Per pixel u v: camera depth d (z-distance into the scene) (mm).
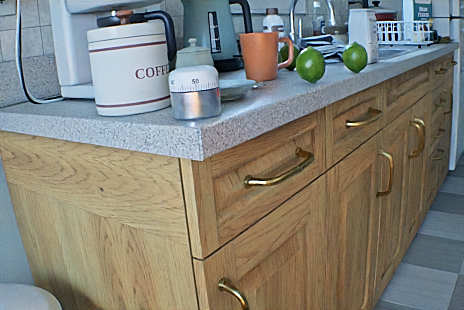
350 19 1036
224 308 594
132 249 632
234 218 589
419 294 1507
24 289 699
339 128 869
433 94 1767
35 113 702
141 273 637
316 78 726
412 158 1429
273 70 821
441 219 2081
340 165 893
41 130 684
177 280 585
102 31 545
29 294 681
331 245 906
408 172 1467
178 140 483
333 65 1065
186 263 560
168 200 545
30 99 801
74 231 738
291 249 755
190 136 470
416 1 1864
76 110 679
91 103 744
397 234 1447
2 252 898
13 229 918
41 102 818
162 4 1213
